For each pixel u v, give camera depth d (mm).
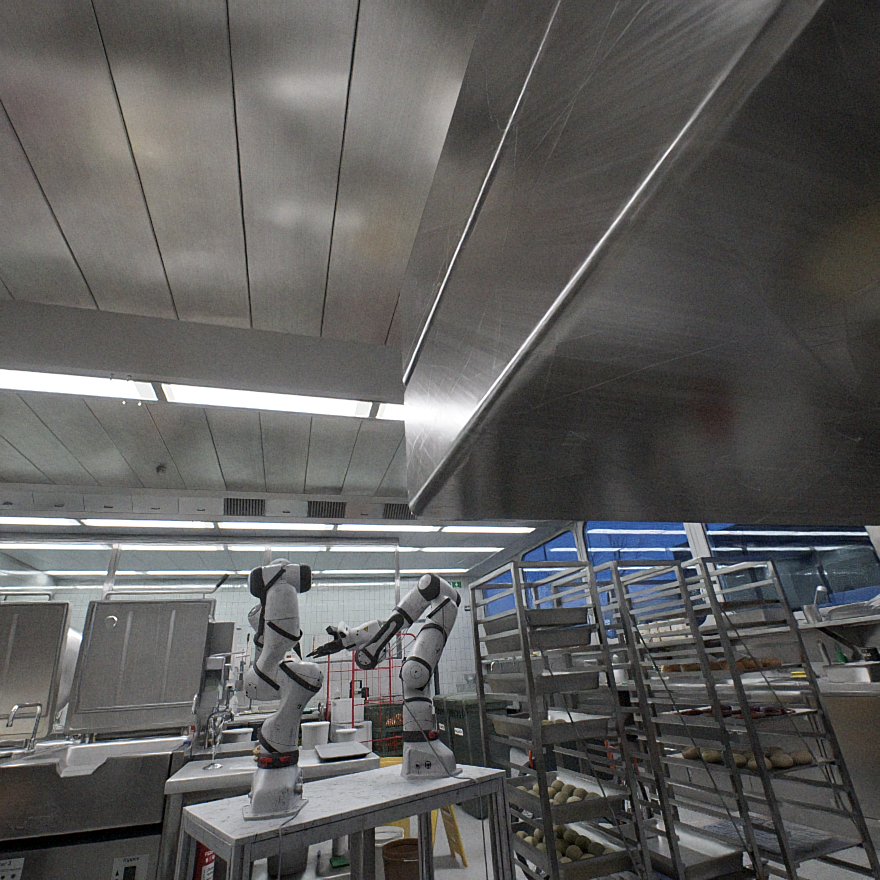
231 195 2293
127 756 2047
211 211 2363
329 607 9393
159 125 1979
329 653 2103
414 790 1449
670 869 1714
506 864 1507
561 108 73
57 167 2102
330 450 4931
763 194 53
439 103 1983
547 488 137
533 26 85
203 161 2132
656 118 52
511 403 92
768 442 117
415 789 1461
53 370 2984
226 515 5896
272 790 1290
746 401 97
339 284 2869
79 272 2643
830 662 3486
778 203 54
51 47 1700
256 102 1929
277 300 2954
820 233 58
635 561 2145
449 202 131
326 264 2724
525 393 88
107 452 4636
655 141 51
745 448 120
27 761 2019
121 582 8560
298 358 3305
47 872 1816
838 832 2910
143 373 3087
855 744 2772
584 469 125
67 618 2773
